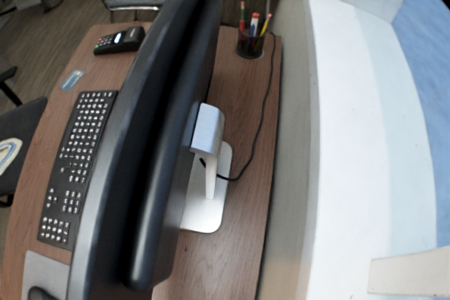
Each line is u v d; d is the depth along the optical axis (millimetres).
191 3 264
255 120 670
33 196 603
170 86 267
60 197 591
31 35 1776
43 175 619
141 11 1784
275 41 739
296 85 544
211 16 302
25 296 526
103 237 167
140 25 770
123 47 707
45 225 569
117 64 718
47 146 642
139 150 222
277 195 604
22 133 958
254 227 599
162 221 238
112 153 169
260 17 1773
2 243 1262
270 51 741
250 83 702
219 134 380
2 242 1264
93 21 1768
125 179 198
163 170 241
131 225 231
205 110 370
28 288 533
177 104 258
